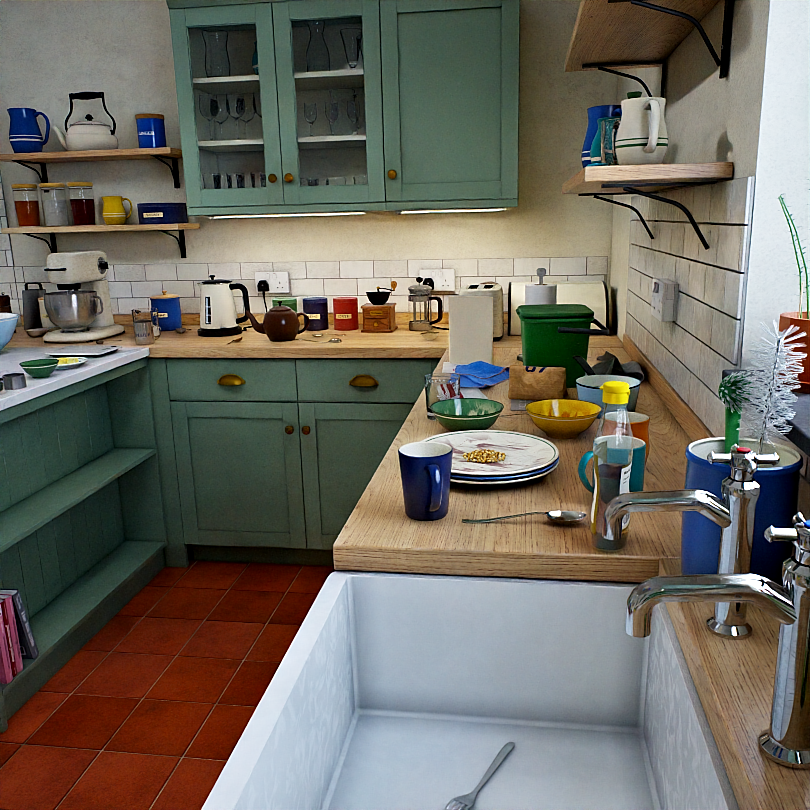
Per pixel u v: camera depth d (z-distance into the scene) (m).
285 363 2.843
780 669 0.632
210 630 2.629
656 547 1.056
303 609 2.756
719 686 0.744
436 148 2.848
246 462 2.971
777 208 1.195
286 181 2.922
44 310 3.346
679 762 0.836
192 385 2.917
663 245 1.909
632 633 0.640
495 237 3.210
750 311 1.238
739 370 1.249
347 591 1.087
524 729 1.087
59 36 3.267
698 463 0.901
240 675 2.364
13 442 2.415
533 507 1.211
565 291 2.964
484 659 1.089
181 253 3.413
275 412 2.895
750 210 1.201
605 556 1.037
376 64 2.800
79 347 2.804
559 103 3.050
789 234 1.202
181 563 3.112
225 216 3.050
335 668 1.017
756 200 1.197
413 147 2.859
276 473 2.964
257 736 0.753
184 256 3.414
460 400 1.692
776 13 1.132
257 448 2.950
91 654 2.500
